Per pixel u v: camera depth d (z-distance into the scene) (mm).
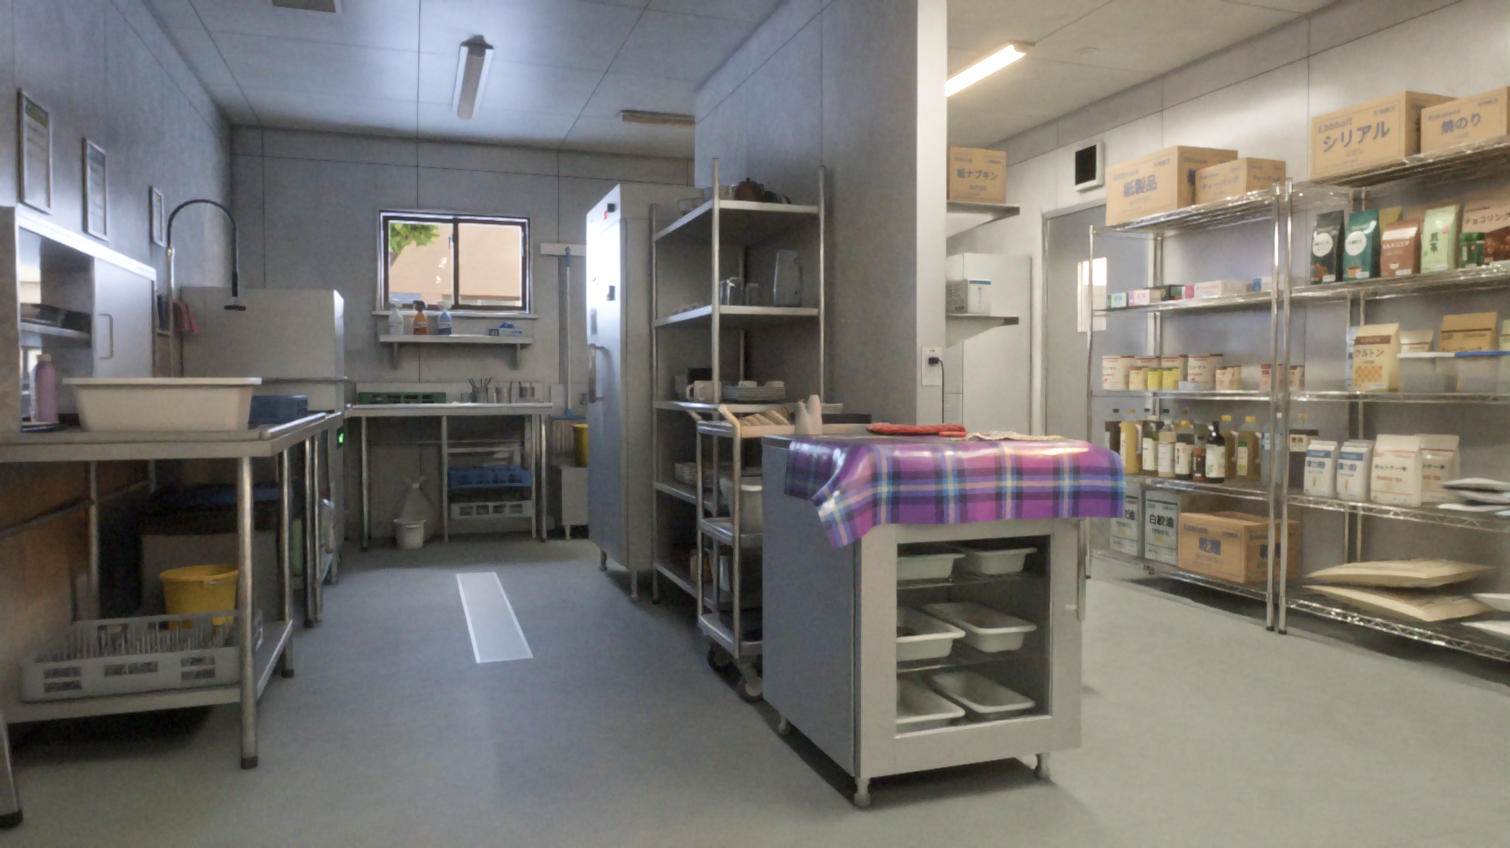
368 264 6501
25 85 2892
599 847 2161
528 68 5119
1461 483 3403
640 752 2722
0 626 2676
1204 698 3186
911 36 3162
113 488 3707
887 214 3335
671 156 7093
